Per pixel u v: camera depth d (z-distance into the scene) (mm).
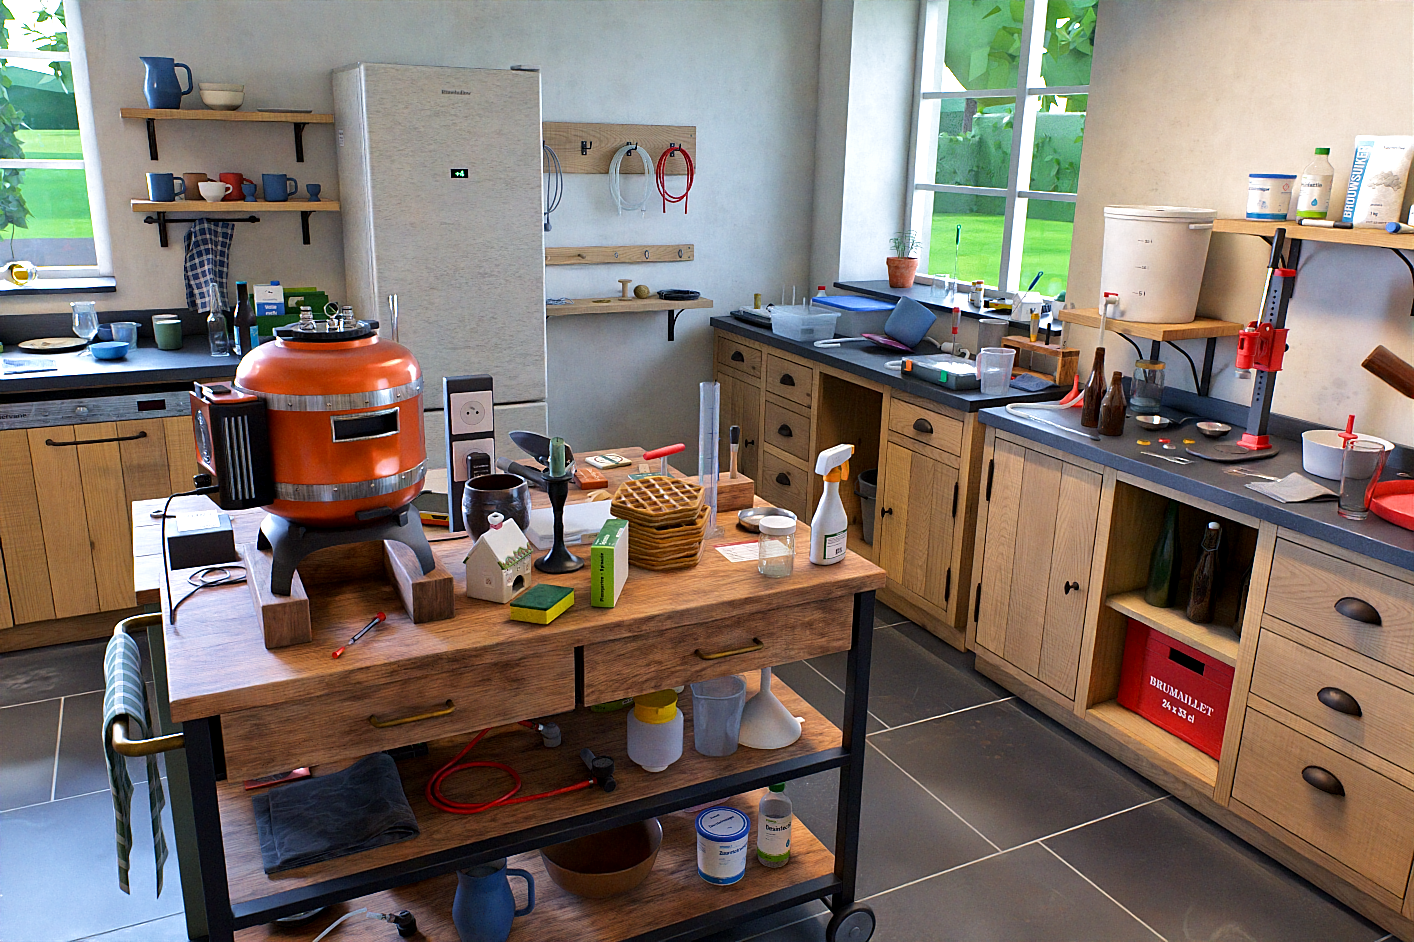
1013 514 3311
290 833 1903
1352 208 2775
